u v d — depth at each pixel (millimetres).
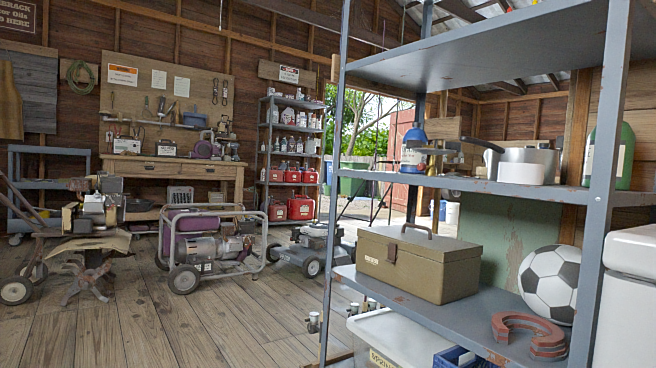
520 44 868
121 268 2642
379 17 5794
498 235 1253
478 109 7459
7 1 3196
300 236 3011
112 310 1943
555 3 679
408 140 1110
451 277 1031
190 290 2241
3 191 3309
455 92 7133
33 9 3308
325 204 7712
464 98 7175
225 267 2848
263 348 1669
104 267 2142
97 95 3675
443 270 1004
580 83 1027
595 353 502
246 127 4655
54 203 3548
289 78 4829
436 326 898
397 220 6052
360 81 1339
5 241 3121
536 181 797
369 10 5660
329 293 1332
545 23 738
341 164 10183
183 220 2269
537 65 1021
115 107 3693
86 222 2038
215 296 2247
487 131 7374
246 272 2514
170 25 4012
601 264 614
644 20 686
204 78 4190
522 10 732
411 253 1093
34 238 3296
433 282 1022
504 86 6304
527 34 803
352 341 1793
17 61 3201
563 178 1082
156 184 4087
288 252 2884
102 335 1673
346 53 1274
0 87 3118
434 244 1092
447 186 880
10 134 3172
